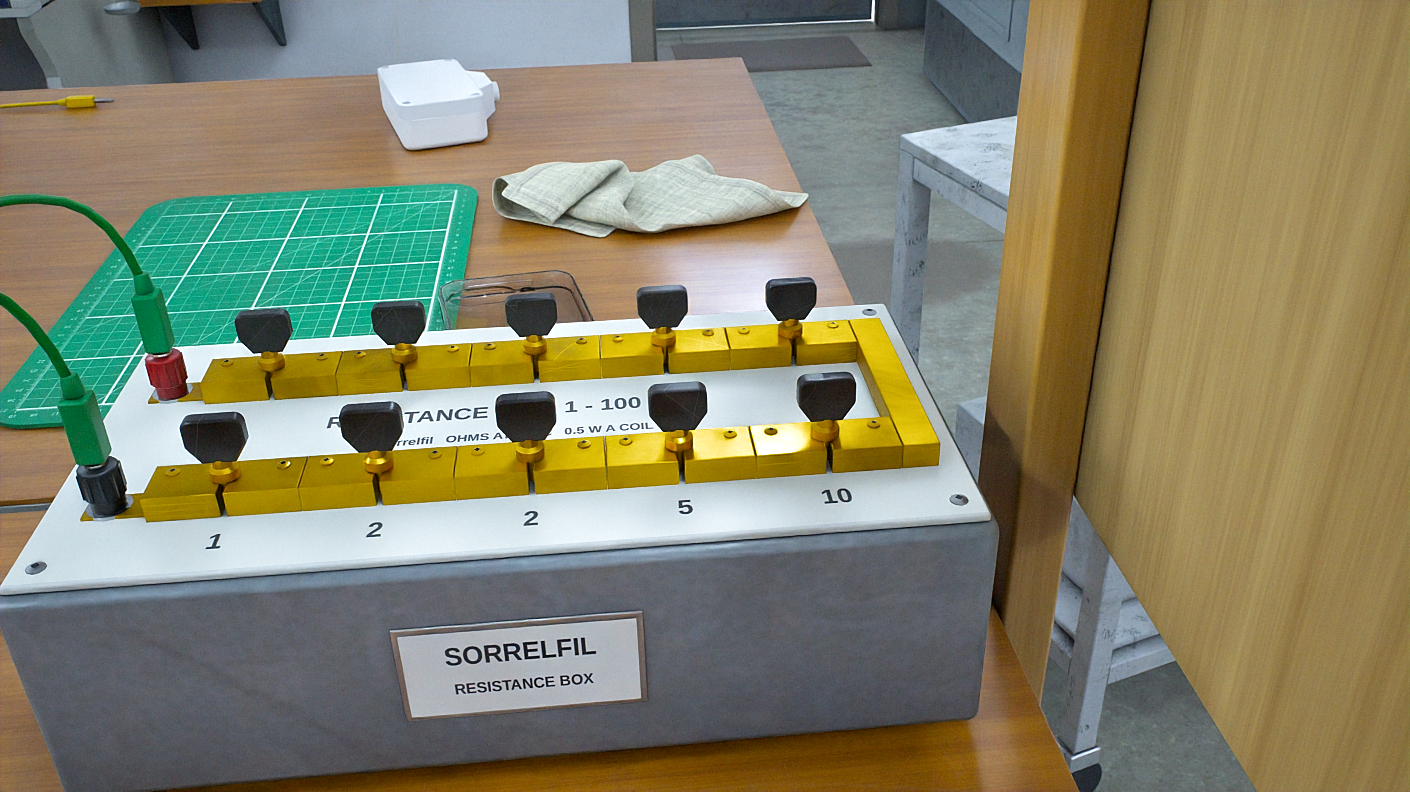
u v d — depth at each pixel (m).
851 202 2.983
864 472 0.387
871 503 0.373
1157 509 0.371
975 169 1.293
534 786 0.395
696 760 0.403
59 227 0.811
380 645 0.365
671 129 0.962
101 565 0.354
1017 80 3.039
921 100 3.677
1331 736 0.286
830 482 0.383
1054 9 0.370
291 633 0.360
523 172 0.804
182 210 0.826
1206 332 0.333
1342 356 0.272
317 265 0.744
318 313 0.687
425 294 0.706
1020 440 0.427
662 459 0.380
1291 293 0.290
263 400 0.433
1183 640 0.359
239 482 0.374
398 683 0.373
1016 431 0.431
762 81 3.879
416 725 0.382
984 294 2.531
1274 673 0.309
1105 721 1.502
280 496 0.372
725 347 0.443
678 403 0.376
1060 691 1.547
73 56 2.128
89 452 0.363
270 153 0.931
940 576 0.373
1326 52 0.270
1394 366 0.254
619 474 0.380
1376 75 0.254
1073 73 0.360
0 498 0.541
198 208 0.828
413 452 0.386
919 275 1.462
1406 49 0.244
